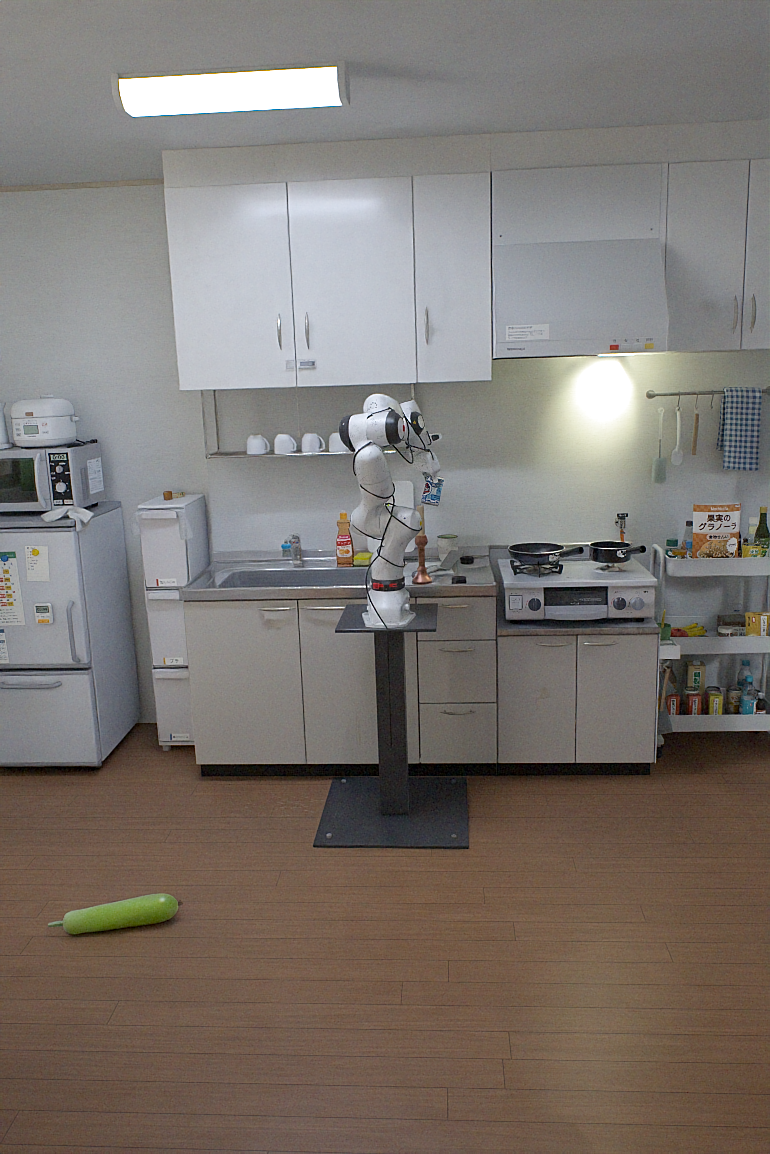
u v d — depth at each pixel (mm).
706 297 3274
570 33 2287
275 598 3432
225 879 2930
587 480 3807
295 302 3369
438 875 2912
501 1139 1905
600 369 3707
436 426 3799
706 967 2425
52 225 3840
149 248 3835
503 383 3744
